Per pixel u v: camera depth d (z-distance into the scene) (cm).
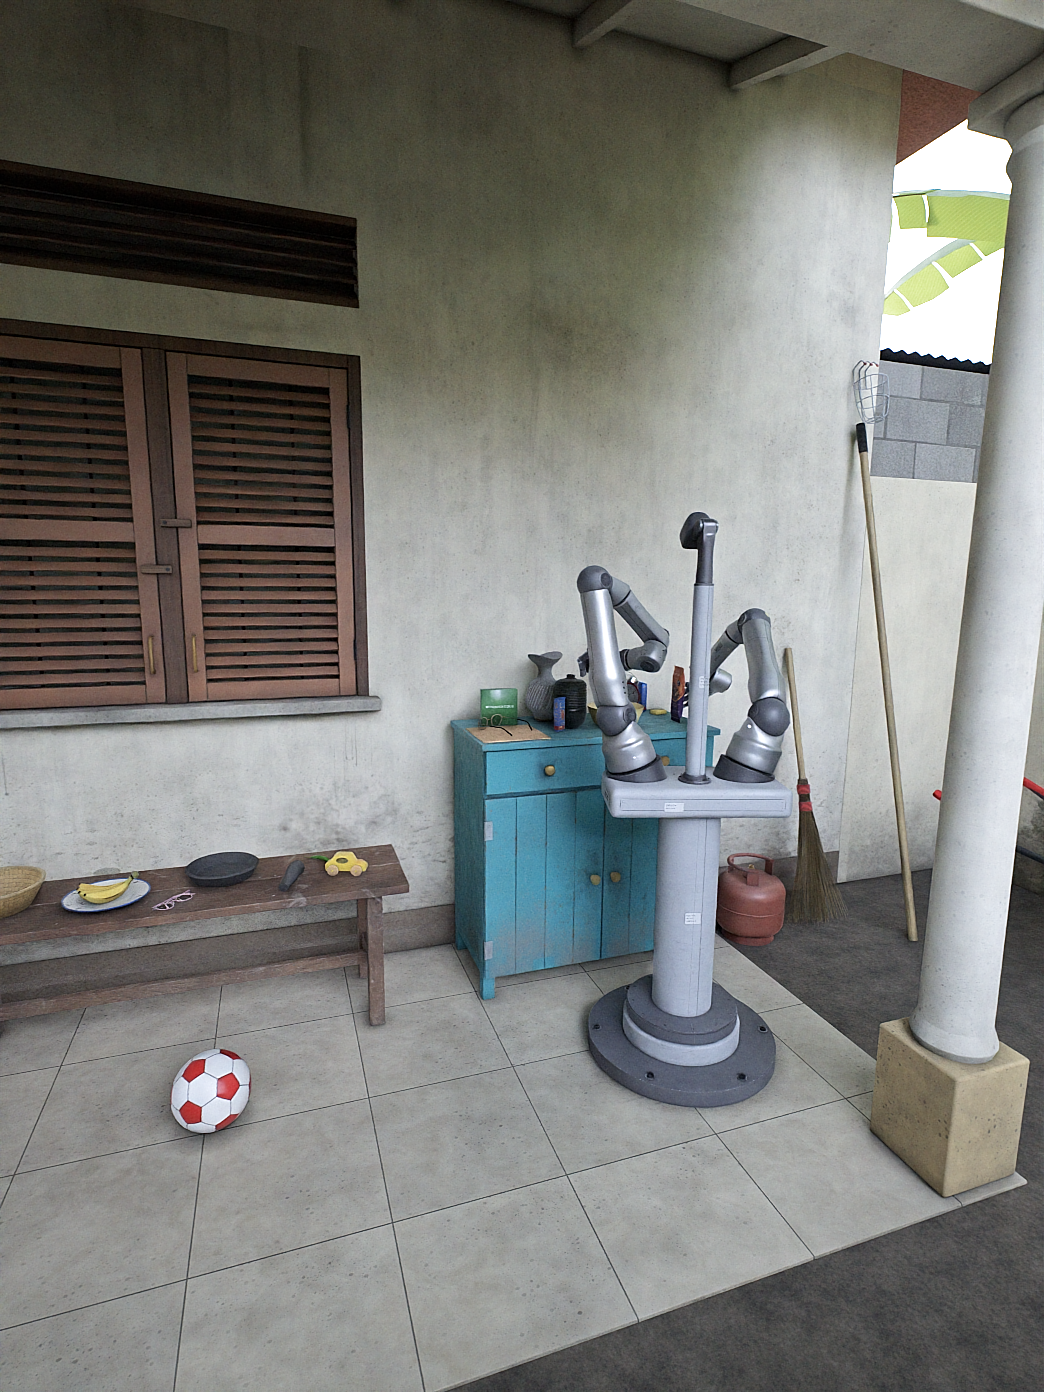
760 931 271.2
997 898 157.2
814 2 120.1
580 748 232.6
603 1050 205.2
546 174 242.3
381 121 223.9
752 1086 193.3
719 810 191.1
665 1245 150.3
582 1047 213.9
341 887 215.9
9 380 222.6
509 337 246.8
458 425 245.9
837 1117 186.7
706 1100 189.3
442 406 243.2
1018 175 140.6
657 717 267.5
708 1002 208.2
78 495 215.2
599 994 241.4
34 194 202.6
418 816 263.1
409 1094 193.7
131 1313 135.4
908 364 316.2
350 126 221.4
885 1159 173.2
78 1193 161.7
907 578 318.7
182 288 213.9
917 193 404.6
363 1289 140.4
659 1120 185.1
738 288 271.2
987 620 150.4
